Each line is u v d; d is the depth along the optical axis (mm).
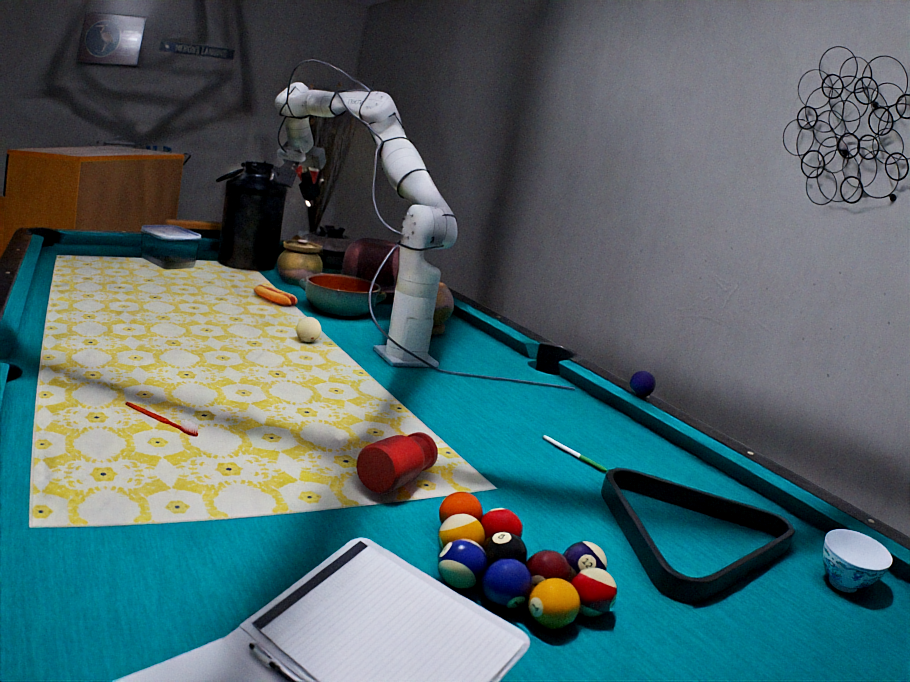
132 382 1093
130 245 2128
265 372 1271
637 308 2805
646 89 2732
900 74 1731
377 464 891
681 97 2570
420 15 4450
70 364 1101
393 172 1514
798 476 1124
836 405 2009
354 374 1357
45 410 914
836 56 1940
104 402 994
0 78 3843
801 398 2130
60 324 1282
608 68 2924
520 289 3490
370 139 5078
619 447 1237
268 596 657
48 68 4032
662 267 2686
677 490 1030
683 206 2587
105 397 1012
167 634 560
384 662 555
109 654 508
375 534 818
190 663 528
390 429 1132
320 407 1164
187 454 904
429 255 4283
